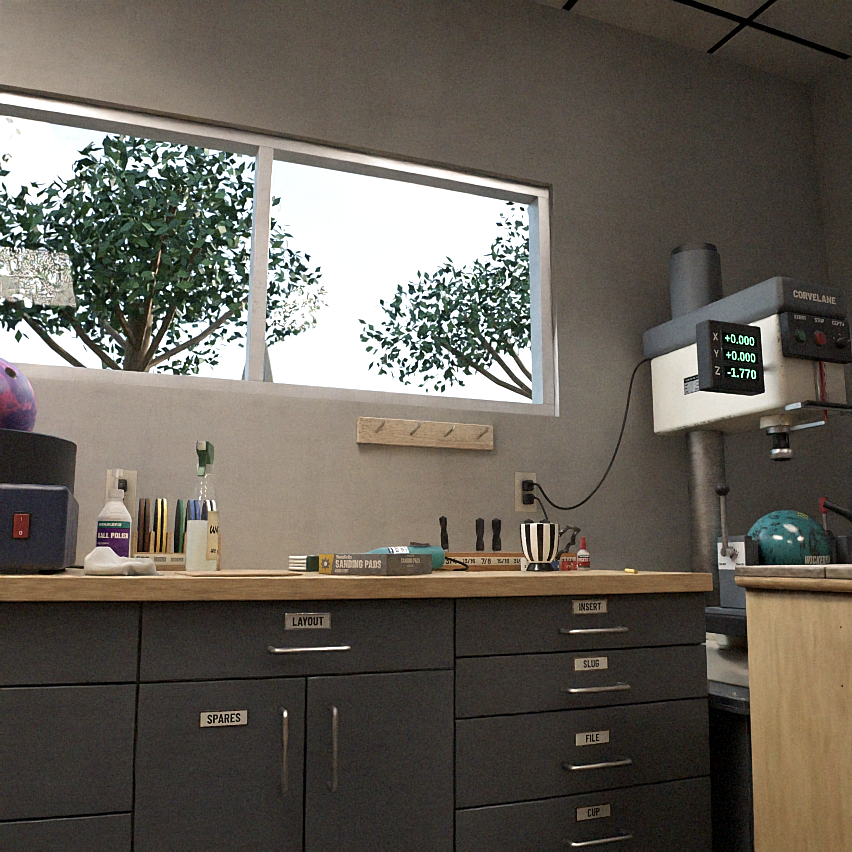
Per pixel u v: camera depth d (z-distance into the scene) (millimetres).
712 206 2763
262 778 1304
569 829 1491
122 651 1256
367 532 2131
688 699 1636
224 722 1294
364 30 2358
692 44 2822
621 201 2615
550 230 2522
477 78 2480
